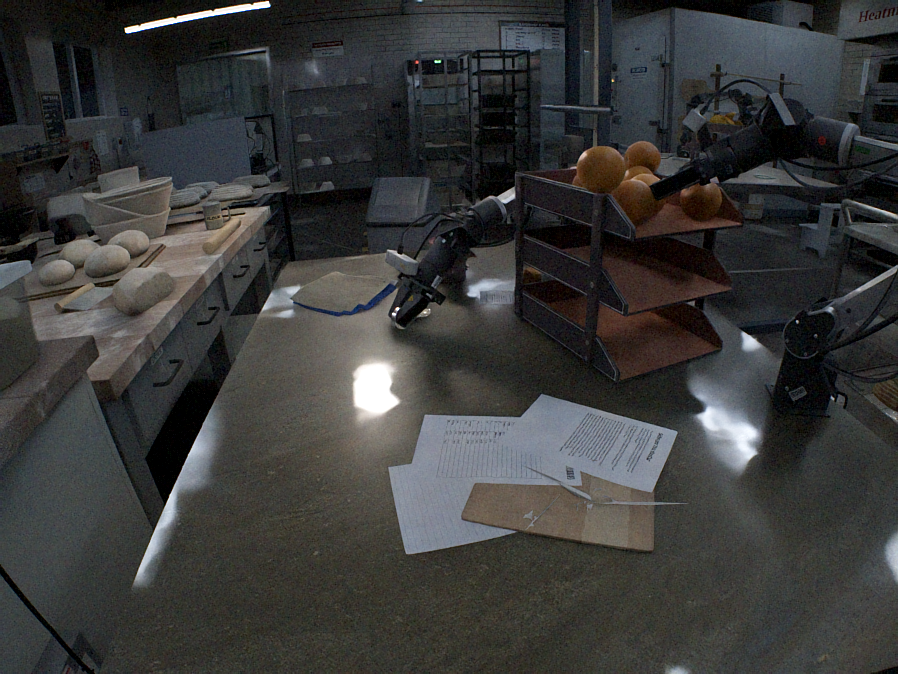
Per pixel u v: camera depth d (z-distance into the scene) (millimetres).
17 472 557
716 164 656
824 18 5085
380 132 6907
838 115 5250
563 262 869
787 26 5063
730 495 557
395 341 976
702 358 863
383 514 569
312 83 6493
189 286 1239
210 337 1422
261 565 500
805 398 681
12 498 537
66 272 1310
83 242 1451
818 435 638
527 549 514
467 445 677
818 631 375
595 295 792
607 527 528
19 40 3234
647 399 757
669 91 5020
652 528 520
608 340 925
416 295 993
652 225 762
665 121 5224
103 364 857
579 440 674
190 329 1272
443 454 663
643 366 832
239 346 2000
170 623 425
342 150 6946
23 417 554
